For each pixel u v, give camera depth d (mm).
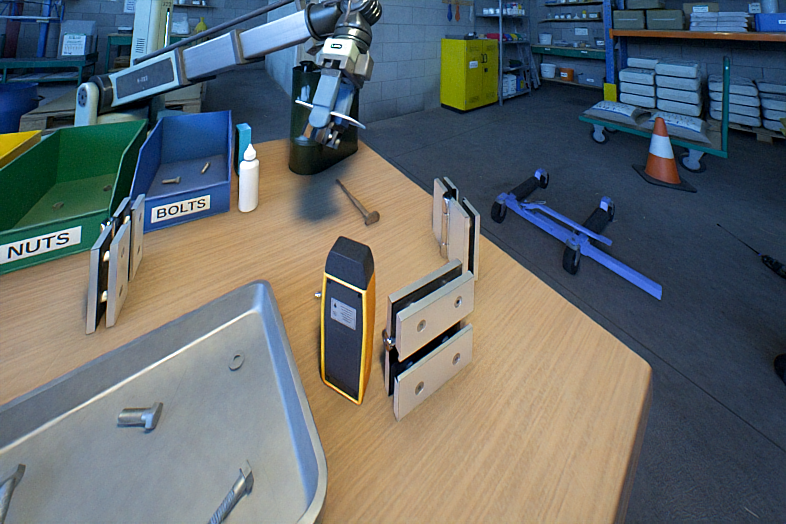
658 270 1085
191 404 204
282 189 527
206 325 259
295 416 194
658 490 520
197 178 538
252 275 332
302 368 236
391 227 433
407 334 212
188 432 188
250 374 228
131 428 187
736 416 627
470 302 249
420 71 3507
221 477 167
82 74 3894
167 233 391
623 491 166
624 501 166
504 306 299
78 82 3689
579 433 192
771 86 2600
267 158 651
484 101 3544
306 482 166
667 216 1422
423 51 3562
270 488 164
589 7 4737
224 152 652
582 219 1428
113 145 533
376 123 2989
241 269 340
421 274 344
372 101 3050
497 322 281
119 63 4401
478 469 175
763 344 785
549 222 1307
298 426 188
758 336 809
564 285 1037
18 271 305
